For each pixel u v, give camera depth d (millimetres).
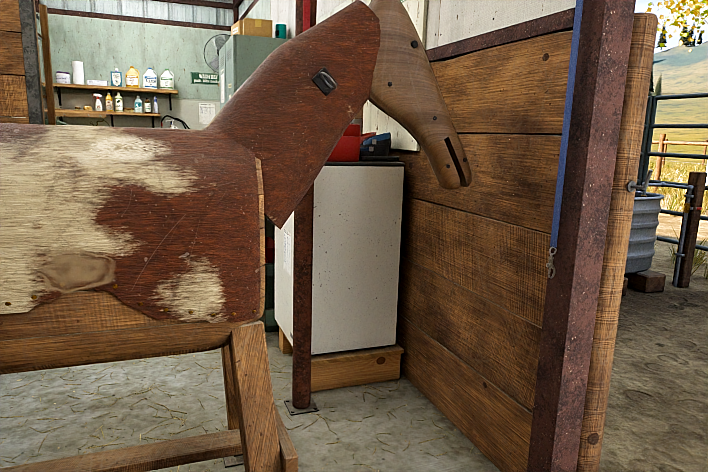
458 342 2010
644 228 3964
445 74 2023
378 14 1433
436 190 2123
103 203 1161
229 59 4113
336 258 2239
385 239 2305
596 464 1642
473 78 1847
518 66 1618
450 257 2038
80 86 6291
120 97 6483
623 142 1444
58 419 2023
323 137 1426
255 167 1322
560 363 1494
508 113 1673
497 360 1780
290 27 4200
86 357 1232
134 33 6656
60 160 1163
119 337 1226
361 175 2206
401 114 1525
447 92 2014
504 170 1704
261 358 1356
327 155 1464
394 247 2328
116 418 2042
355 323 2333
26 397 2179
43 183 1128
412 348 2382
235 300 1299
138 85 6547
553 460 1548
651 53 1410
